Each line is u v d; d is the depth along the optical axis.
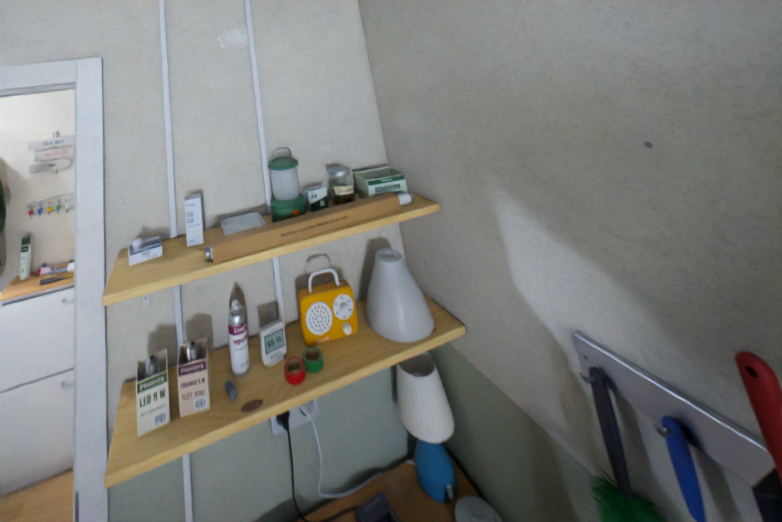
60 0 0.961
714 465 0.444
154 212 0.899
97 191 0.863
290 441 0.782
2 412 1.735
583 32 0.558
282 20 1.133
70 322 1.893
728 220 0.421
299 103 1.080
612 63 0.523
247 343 0.793
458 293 0.851
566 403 0.618
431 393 0.847
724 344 0.430
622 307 0.529
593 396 0.545
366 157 1.098
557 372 0.630
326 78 1.126
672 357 0.477
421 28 0.923
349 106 1.124
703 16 0.431
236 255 0.743
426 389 0.850
